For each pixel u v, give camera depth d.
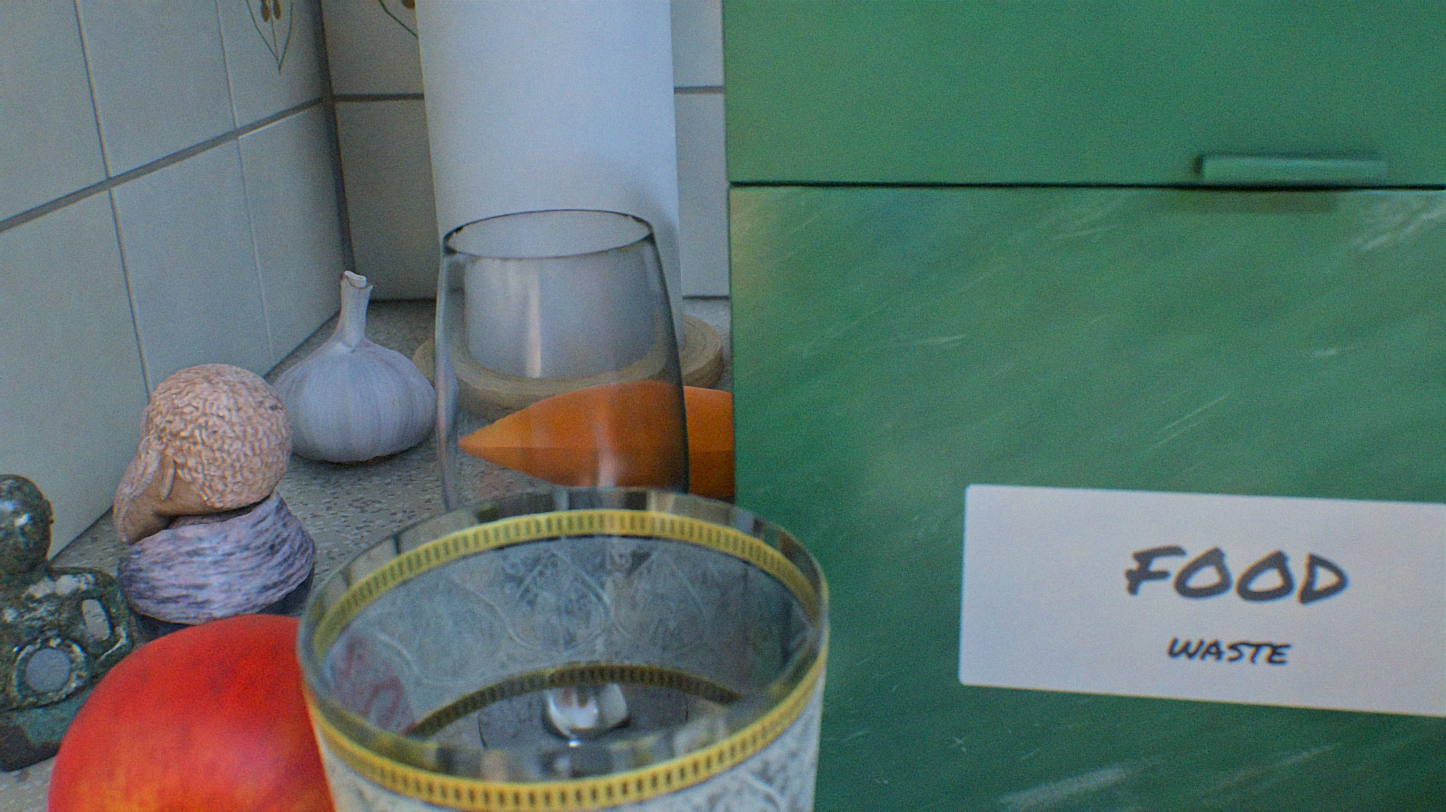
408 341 0.646
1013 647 0.269
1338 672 0.259
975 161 0.237
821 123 0.240
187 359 0.521
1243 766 0.269
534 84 0.494
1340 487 0.246
